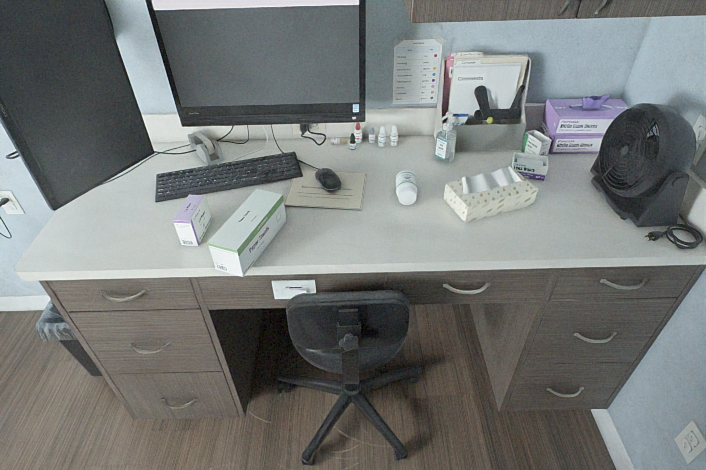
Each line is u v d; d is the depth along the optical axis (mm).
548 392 1592
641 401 1478
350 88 1327
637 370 1495
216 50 1251
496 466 1626
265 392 1863
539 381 1545
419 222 1250
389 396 1838
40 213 1845
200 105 1355
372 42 1420
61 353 2027
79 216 1303
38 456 1688
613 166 1320
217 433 1738
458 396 1831
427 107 1547
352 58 1270
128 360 1434
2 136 1617
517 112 1479
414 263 1134
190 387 1542
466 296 1255
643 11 1060
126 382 1517
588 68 1483
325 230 1233
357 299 1124
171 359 1434
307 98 1345
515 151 1516
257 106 1360
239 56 1263
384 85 1512
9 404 1847
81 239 1227
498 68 1412
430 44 1426
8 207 1815
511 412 1776
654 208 1161
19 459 1681
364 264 1134
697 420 1238
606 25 1396
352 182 1394
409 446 1686
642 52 1431
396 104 1556
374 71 1480
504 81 1439
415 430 1731
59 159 1127
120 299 1200
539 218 1251
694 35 1215
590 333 1372
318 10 1188
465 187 1258
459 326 2091
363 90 1332
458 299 1263
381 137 1532
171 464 1656
